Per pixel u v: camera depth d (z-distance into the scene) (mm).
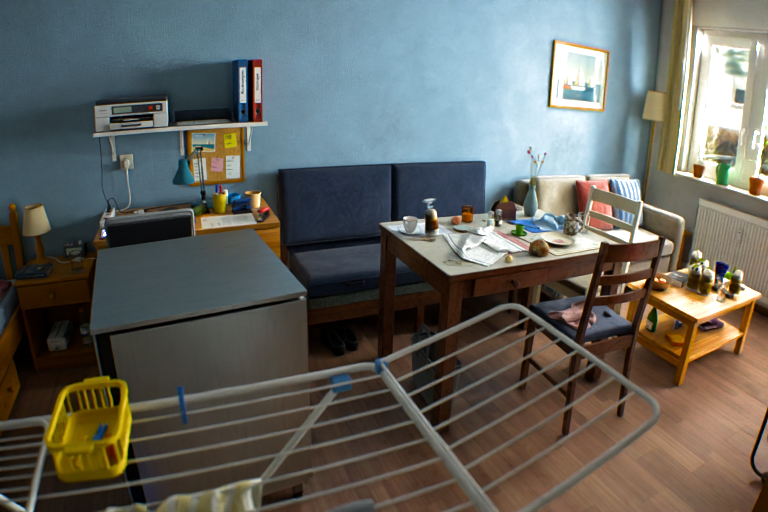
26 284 2287
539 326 2455
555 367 2858
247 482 738
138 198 2802
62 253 2678
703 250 3981
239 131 2950
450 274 2042
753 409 2397
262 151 3056
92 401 2297
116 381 829
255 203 2863
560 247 2419
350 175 3231
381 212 3379
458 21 3355
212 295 1483
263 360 1539
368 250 3249
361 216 3320
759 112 3490
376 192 3333
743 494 1824
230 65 2817
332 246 3407
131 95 2617
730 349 3042
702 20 3778
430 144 3546
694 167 3997
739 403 2460
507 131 3798
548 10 3640
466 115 3603
